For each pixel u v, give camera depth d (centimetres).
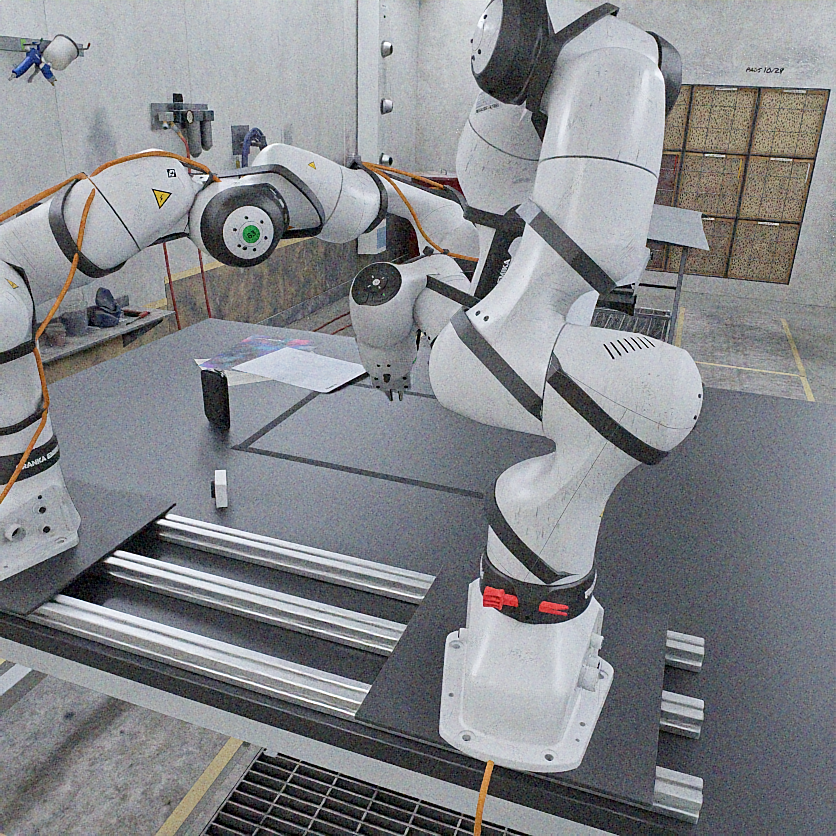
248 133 418.5
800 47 562.6
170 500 121.3
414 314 105.4
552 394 65.5
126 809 161.4
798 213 605.2
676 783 69.8
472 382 68.5
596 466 66.6
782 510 124.6
